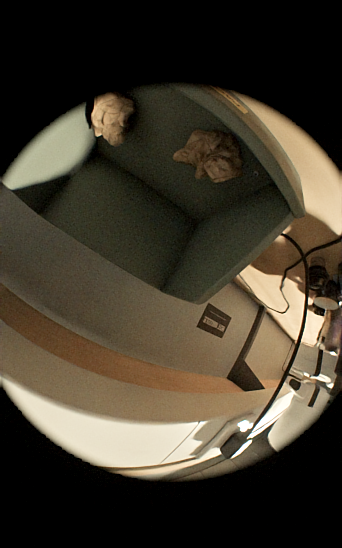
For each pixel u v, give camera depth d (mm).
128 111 84
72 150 128
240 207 165
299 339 119
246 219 138
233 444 88
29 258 236
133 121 111
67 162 140
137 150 164
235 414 113
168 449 75
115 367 251
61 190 172
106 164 202
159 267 259
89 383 78
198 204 237
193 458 90
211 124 91
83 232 199
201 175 134
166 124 108
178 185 213
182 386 304
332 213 93
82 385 72
